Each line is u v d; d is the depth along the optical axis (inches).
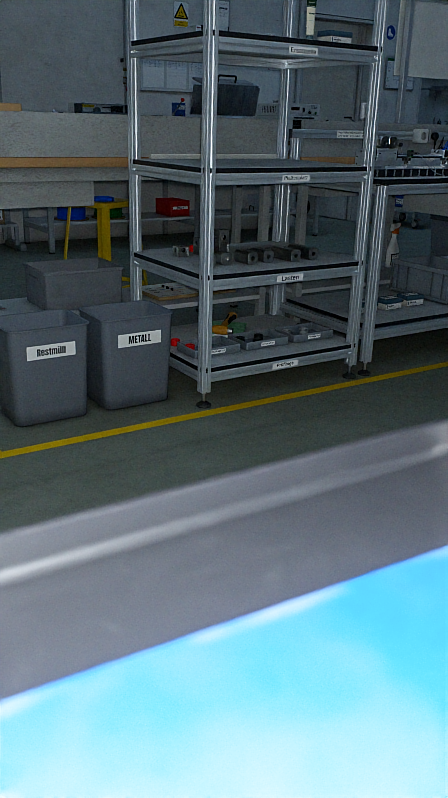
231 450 102.20
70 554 14.70
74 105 246.90
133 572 14.42
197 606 13.46
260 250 121.92
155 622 13.00
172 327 137.33
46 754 9.65
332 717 10.39
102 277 138.95
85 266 148.13
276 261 122.90
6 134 116.18
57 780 9.28
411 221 329.62
